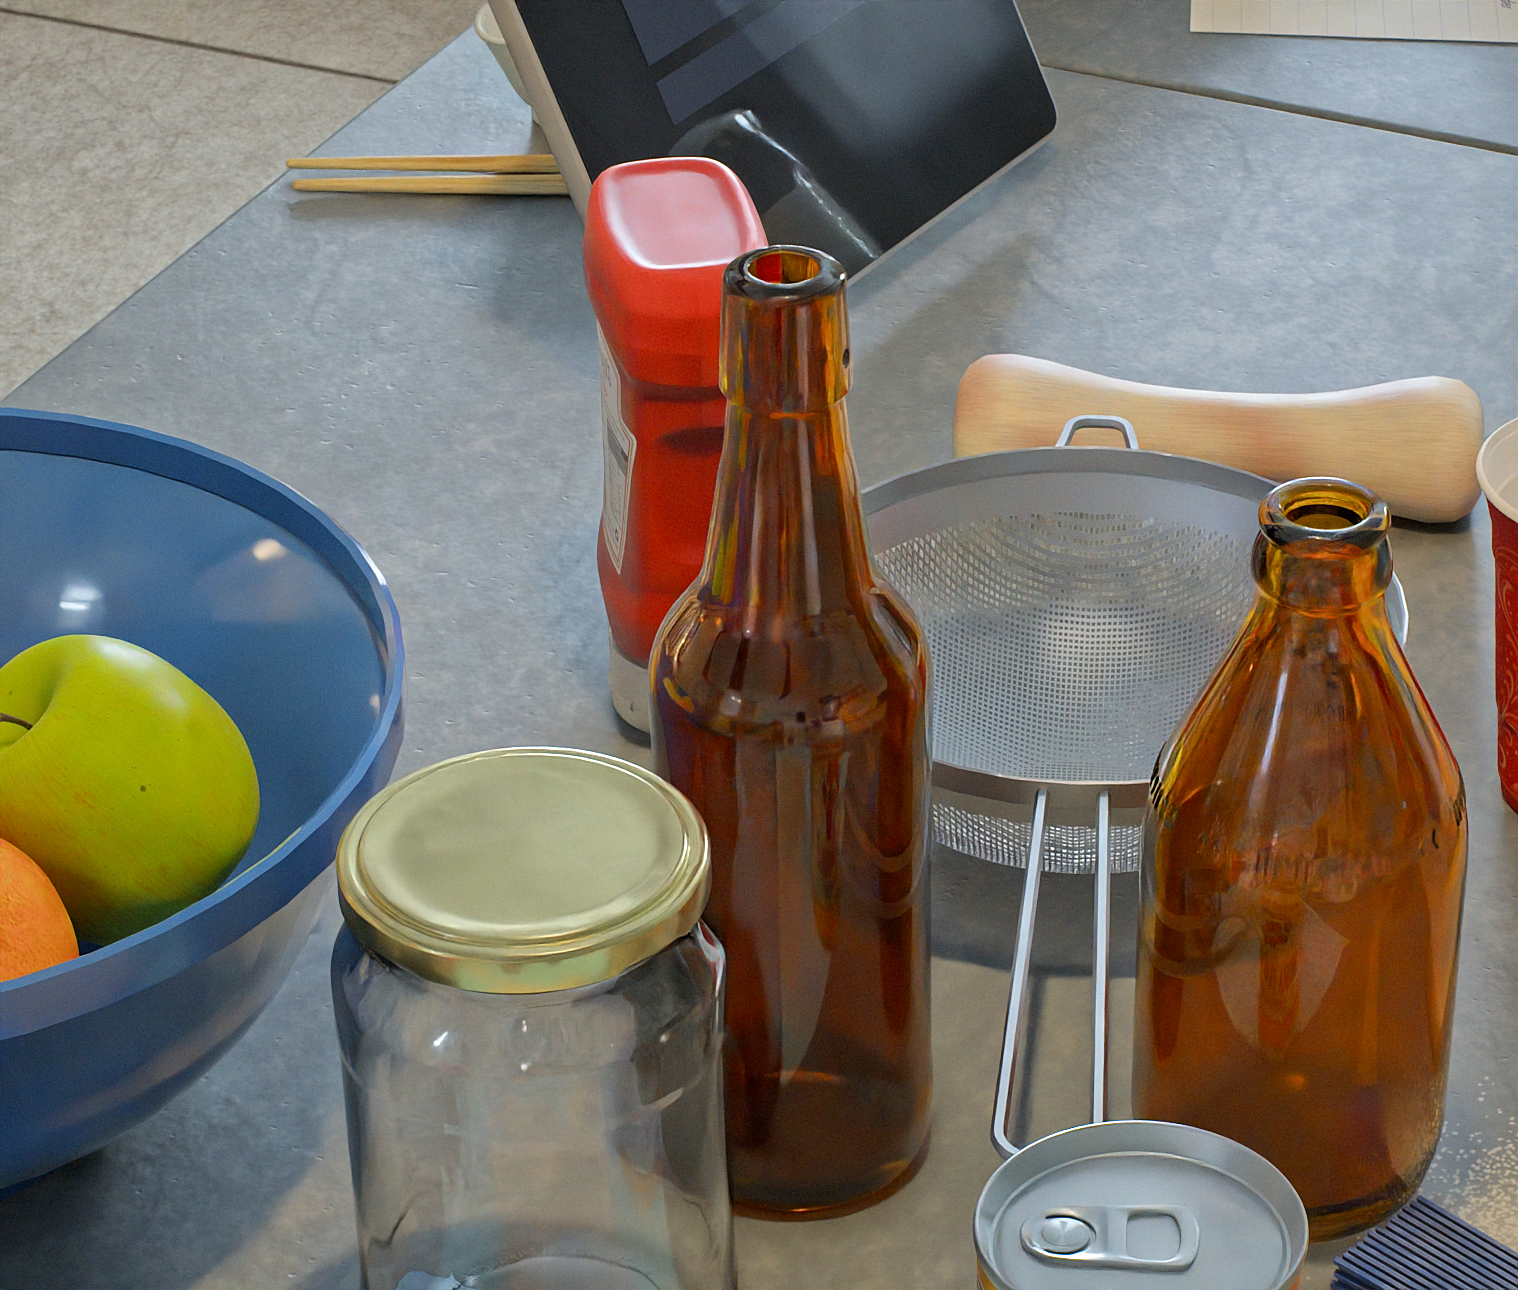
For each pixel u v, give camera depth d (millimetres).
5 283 3556
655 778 1044
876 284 1575
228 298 1575
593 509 1448
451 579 1413
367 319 1560
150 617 1241
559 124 1439
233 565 1222
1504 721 1280
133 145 3763
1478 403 1424
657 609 1290
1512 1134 1168
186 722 1137
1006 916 1255
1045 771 1313
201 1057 1101
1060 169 1650
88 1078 1063
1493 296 1561
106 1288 1125
